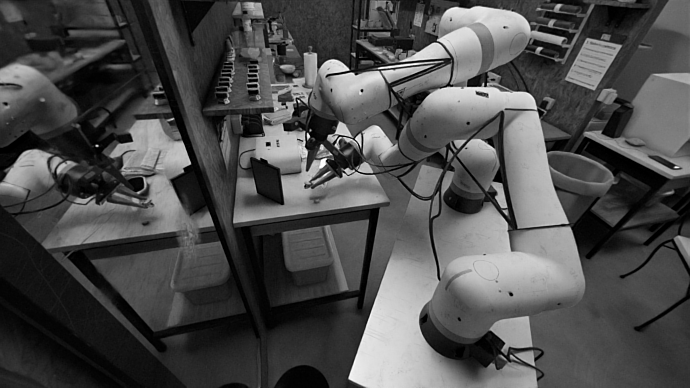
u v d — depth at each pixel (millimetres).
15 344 187
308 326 1604
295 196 1116
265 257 1731
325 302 1546
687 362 1534
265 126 1603
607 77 1764
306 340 1542
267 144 1234
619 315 1740
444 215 1038
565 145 2078
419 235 952
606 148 1882
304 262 1452
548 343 1585
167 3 596
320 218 1156
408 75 647
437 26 3368
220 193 870
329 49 5802
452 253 895
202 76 832
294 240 1566
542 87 2195
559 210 589
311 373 1229
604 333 1645
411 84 657
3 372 177
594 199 1719
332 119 788
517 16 654
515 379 617
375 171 2907
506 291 522
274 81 2270
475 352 621
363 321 1641
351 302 1733
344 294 1574
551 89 2127
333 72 693
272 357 1466
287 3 5123
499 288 522
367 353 647
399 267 843
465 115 610
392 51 3730
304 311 1674
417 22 3819
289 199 1099
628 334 1646
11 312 187
